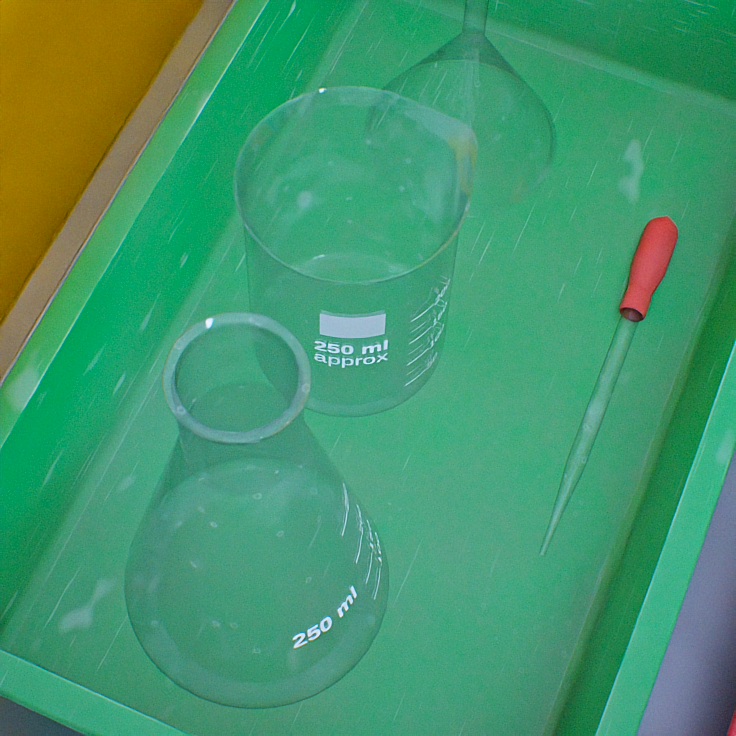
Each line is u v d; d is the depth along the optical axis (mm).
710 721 512
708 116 630
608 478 550
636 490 548
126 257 522
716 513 549
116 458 547
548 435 557
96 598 521
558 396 565
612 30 627
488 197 606
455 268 590
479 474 549
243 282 583
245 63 567
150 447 549
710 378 520
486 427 558
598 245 597
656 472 543
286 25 591
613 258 595
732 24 602
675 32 616
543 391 566
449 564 532
